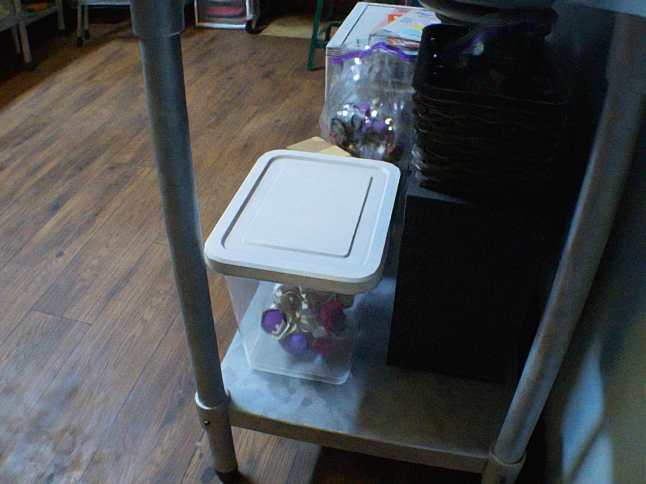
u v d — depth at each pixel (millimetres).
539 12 962
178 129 590
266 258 748
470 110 664
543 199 744
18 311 1311
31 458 994
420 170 755
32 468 977
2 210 1656
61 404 1102
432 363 904
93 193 1735
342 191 882
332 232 799
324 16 3287
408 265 806
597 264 566
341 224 814
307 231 800
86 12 2846
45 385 1138
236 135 2045
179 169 616
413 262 801
